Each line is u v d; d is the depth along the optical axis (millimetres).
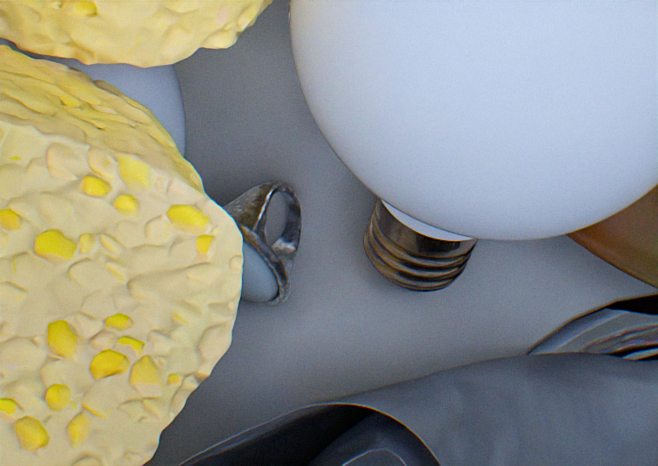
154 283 293
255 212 379
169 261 292
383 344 387
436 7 300
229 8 318
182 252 293
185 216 293
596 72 301
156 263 291
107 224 283
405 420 297
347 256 397
